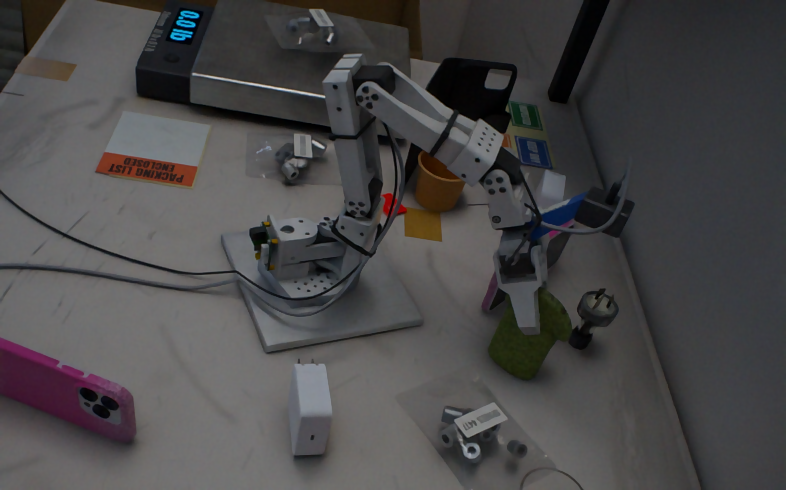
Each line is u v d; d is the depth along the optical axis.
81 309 0.741
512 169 0.649
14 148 0.890
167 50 1.017
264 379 0.723
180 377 0.706
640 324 0.880
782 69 0.713
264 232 0.743
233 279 0.776
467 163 0.637
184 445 0.657
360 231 0.726
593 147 1.158
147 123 0.969
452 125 0.641
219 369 0.721
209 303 0.778
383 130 1.015
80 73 1.023
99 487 0.616
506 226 0.670
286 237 0.742
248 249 0.829
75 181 0.869
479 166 0.635
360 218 0.725
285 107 0.992
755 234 0.719
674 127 0.909
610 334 0.859
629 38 1.079
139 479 0.627
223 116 1.016
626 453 0.743
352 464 0.676
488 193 0.652
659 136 0.944
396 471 0.679
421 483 0.675
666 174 0.912
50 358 0.603
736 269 0.742
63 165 0.885
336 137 0.660
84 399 0.615
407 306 0.813
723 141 0.797
